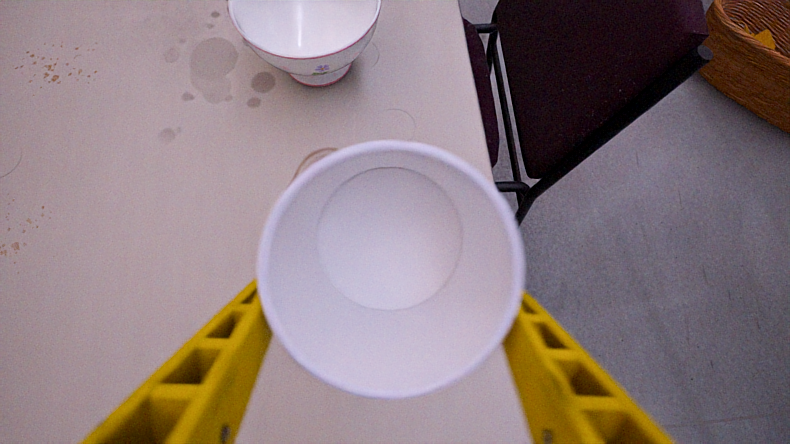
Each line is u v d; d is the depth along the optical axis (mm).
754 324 1154
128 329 399
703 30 454
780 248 1232
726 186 1297
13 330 396
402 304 157
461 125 486
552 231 1231
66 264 419
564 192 1275
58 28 518
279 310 110
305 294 131
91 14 527
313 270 145
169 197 446
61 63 501
